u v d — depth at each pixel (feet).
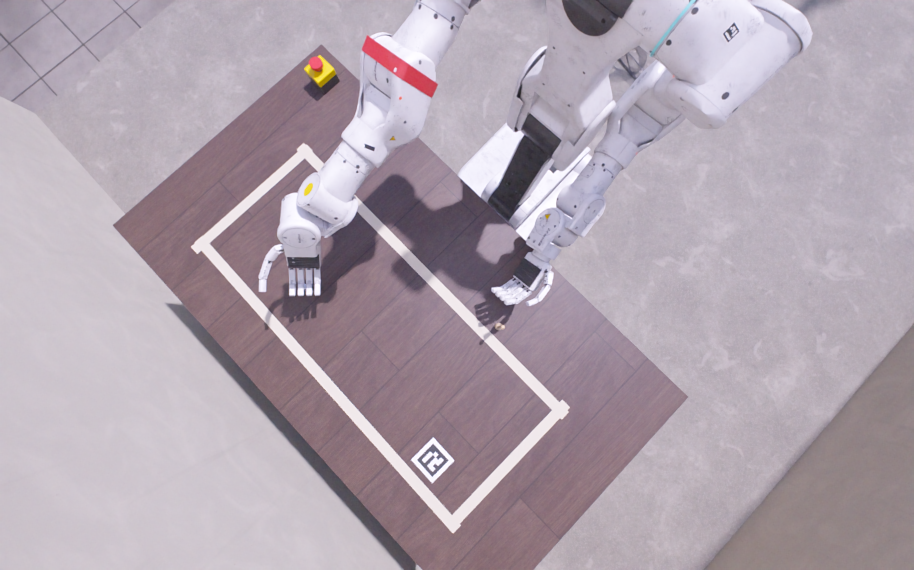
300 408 3.175
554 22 1.866
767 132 5.997
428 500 3.080
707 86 1.555
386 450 3.130
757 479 5.325
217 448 3.644
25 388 2.668
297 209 2.238
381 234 3.368
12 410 2.495
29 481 2.272
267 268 2.606
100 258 4.488
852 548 4.129
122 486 2.675
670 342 5.572
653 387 3.196
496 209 4.311
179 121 6.027
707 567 5.168
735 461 5.356
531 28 6.236
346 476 3.105
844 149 5.994
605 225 5.802
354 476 3.105
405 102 1.931
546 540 3.041
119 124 6.021
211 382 4.340
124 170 5.921
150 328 4.226
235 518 3.202
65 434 2.642
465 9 1.866
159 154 5.955
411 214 3.392
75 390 2.953
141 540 2.505
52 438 2.556
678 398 3.184
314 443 3.138
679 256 5.739
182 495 2.982
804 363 5.532
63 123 6.023
